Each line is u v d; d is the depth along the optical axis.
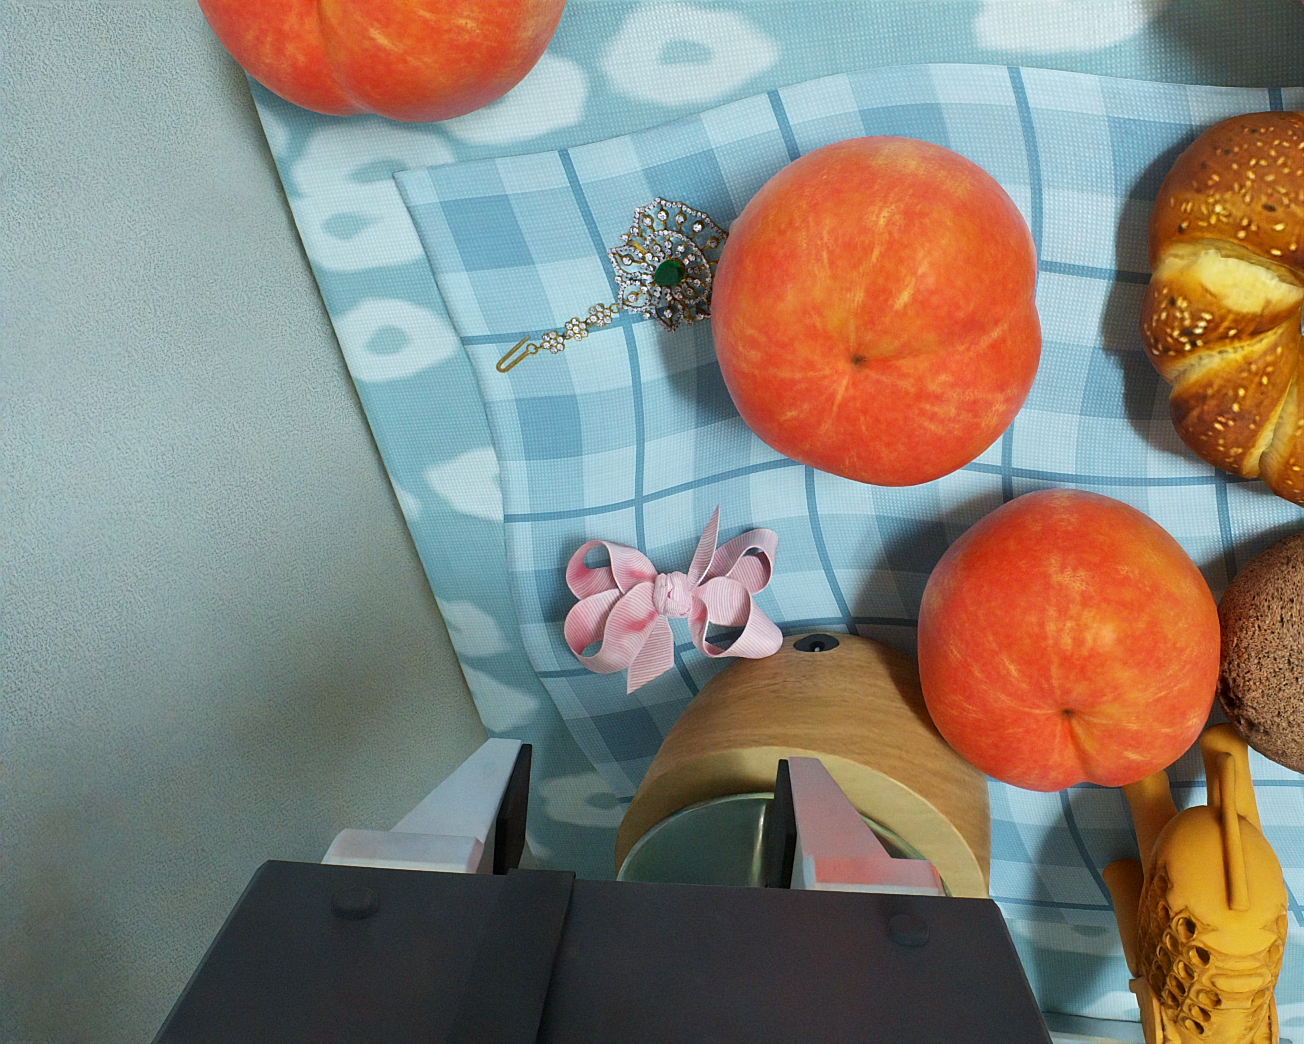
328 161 0.363
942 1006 0.175
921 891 0.211
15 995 0.321
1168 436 0.367
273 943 0.167
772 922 0.189
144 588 0.379
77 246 0.357
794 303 0.284
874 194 0.282
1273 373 0.321
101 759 0.358
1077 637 0.320
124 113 0.376
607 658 0.385
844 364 0.291
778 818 0.255
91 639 0.357
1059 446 0.374
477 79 0.284
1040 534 0.334
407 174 0.357
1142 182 0.332
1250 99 0.317
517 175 0.355
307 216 0.372
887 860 0.218
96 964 0.349
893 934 0.189
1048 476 0.379
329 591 0.468
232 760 0.414
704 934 0.184
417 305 0.382
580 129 0.347
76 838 0.346
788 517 0.400
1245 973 0.355
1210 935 0.356
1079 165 0.332
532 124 0.348
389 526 0.507
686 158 0.346
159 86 0.390
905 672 0.388
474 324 0.379
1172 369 0.332
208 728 0.403
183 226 0.401
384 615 0.501
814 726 0.352
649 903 0.190
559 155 0.351
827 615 0.417
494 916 0.176
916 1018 0.171
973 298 0.283
